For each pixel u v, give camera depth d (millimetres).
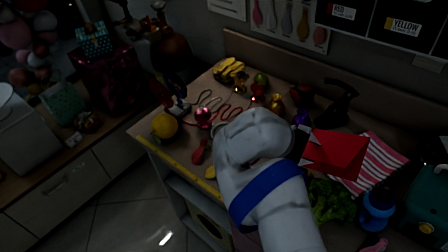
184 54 1421
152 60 1444
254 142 458
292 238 377
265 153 482
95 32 1627
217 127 1099
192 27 1491
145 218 1894
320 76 1121
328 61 1084
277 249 380
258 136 454
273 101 1084
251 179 434
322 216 768
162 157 1053
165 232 1819
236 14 1234
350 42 982
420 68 886
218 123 1136
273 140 460
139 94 1914
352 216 756
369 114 1080
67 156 1690
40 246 1838
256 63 1309
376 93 1009
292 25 1081
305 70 1151
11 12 1518
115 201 2000
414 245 775
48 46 1783
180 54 1406
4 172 1657
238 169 488
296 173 419
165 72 1096
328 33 1005
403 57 899
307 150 728
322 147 713
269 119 463
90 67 1620
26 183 1591
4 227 1576
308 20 1025
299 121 1030
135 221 1887
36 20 1656
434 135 859
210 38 1450
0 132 1441
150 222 1873
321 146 718
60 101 1760
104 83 1696
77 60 1681
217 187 949
